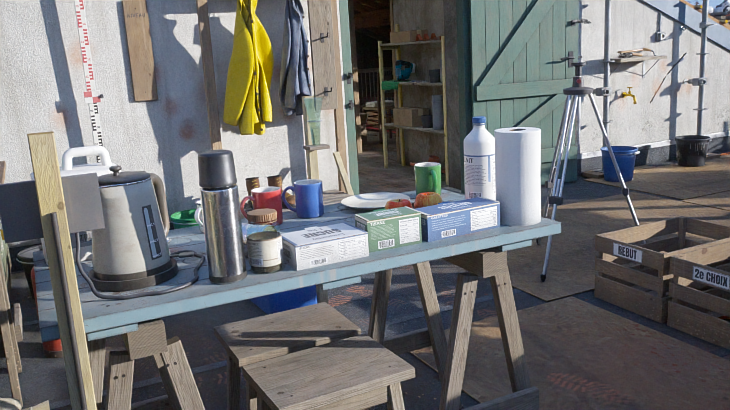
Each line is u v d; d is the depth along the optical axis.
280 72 4.452
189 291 1.369
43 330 1.226
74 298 1.199
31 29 3.999
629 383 2.398
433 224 1.611
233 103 4.303
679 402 2.257
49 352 2.905
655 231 3.323
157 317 1.312
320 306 2.059
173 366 1.411
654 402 2.266
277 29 4.638
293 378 1.614
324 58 4.595
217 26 4.461
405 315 3.146
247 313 3.283
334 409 1.576
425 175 2.059
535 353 2.668
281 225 1.851
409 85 6.818
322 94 4.632
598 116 3.503
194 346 2.943
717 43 6.504
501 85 5.368
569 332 2.839
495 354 2.680
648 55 6.160
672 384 2.374
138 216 1.396
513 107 5.470
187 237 1.784
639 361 2.554
